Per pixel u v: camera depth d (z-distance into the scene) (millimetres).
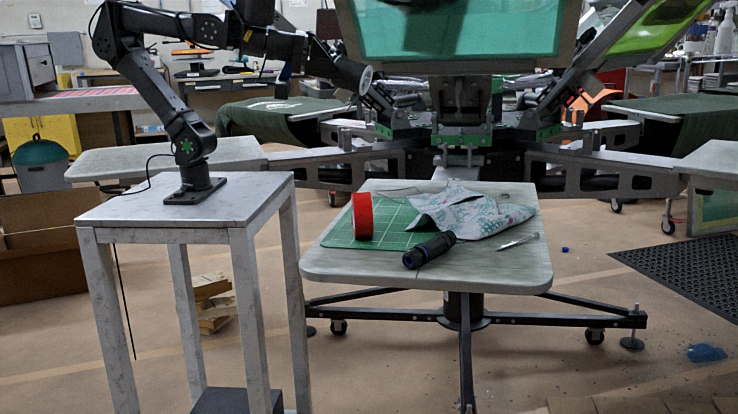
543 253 915
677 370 2088
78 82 5822
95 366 2230
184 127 1165
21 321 2603
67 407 1990
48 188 4116
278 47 1072
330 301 2346
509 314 2277
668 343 2263
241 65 6782
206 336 2424
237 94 6866
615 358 2174
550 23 1324
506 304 2616
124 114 4558
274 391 1522
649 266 2944
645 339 2294
